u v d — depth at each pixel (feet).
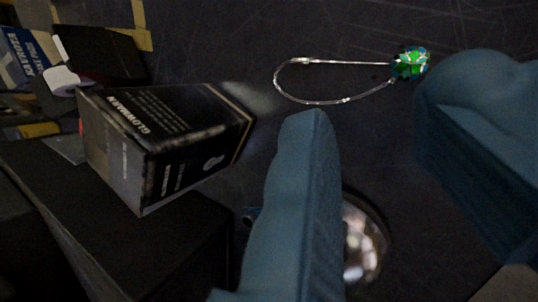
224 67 0.521
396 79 0.336
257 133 0.541
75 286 0.926
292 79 0.439
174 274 0.517
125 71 0.622
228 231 0.724
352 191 0.430
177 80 0.632
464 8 0.278
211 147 0.415
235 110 0.491
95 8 0.723
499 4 0.261
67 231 0.572
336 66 0.385
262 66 0.465
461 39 0.289
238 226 0.737
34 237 0.744
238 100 0.535
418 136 0.210
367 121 0.391
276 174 0.187
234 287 0.922
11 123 4.232
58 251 0.825
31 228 0.729
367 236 0.366
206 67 0.552
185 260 0.541
